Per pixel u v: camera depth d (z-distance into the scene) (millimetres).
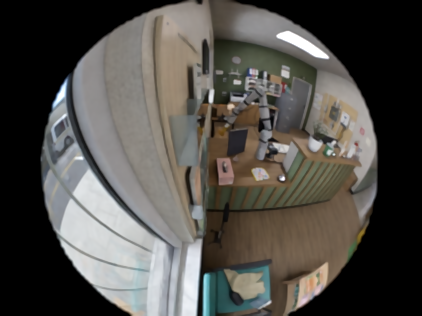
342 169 941
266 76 2609
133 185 206
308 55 1305
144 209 243
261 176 1060
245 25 998
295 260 941
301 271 782
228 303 440
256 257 1092
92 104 85
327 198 1427
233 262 1074
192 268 466
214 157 1266
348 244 642
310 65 2003
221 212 1591
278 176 1038
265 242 1226
